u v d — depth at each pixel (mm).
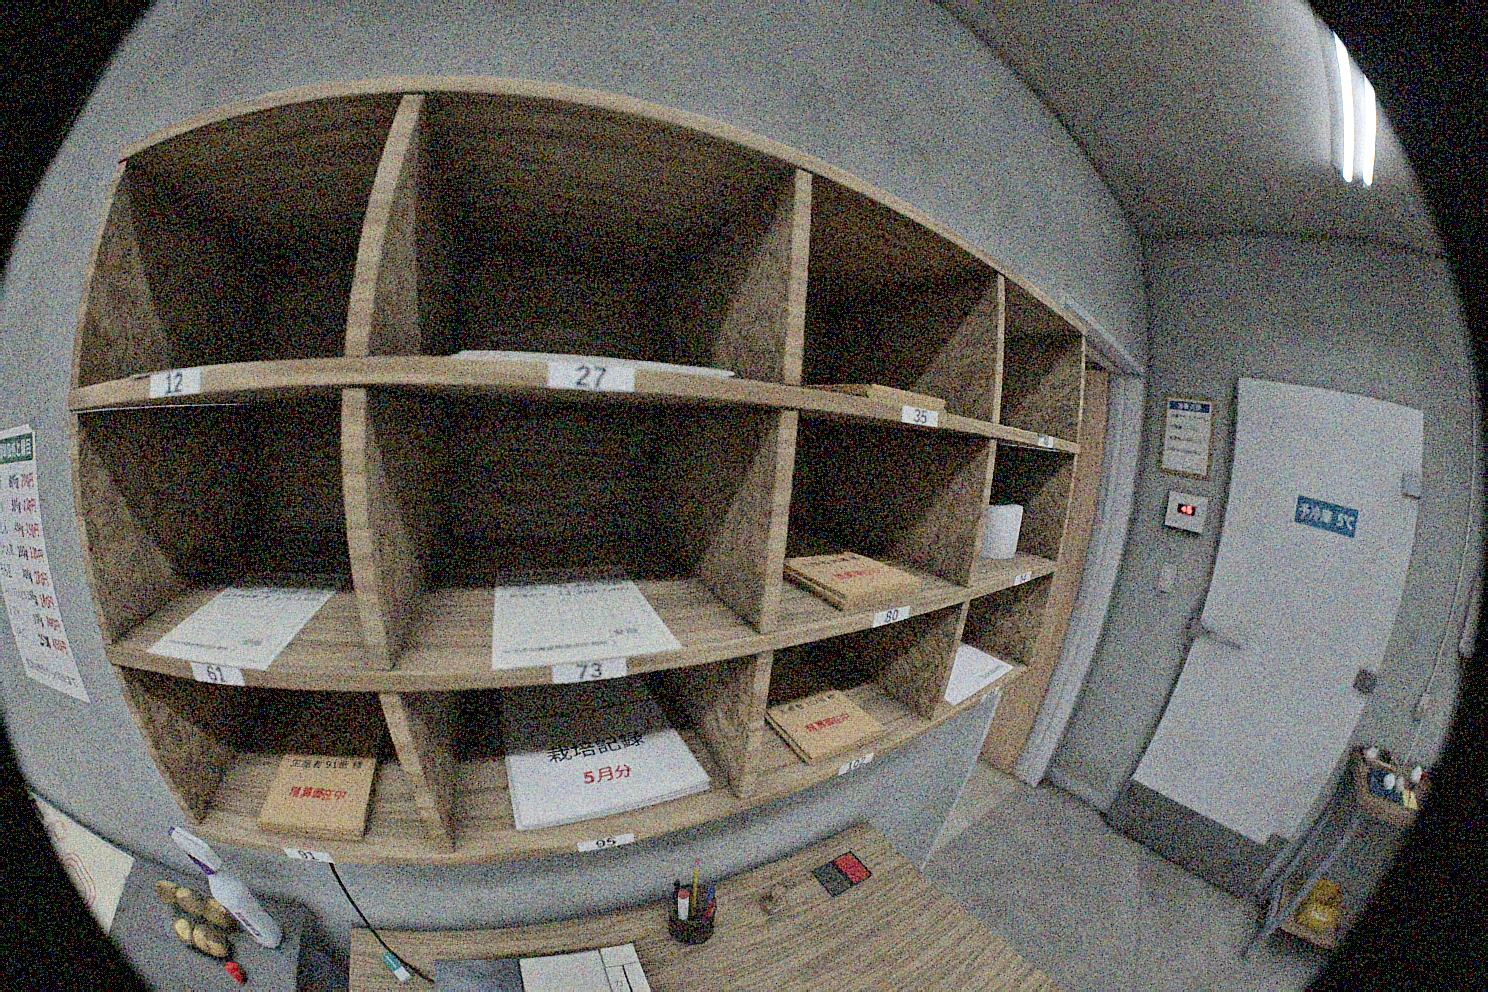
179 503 161
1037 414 485
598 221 306
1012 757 1731
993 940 455
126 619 91
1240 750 766
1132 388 1330
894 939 508
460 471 386
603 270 411
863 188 238
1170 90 439
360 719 277
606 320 423
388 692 171
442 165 193
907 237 291
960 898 1088
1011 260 725
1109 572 1446
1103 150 839
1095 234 944
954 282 361
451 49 269
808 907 600
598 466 449
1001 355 332
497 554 363
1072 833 1257
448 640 211
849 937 525
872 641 473
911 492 426
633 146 202
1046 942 777
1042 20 465
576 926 516
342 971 290
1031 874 1111
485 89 136
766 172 227
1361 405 398
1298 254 543
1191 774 941
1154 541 1336
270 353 270
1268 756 634
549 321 398
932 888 612
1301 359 656
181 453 162
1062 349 443
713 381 219
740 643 257
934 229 271
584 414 433
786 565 372
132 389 77
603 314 421
